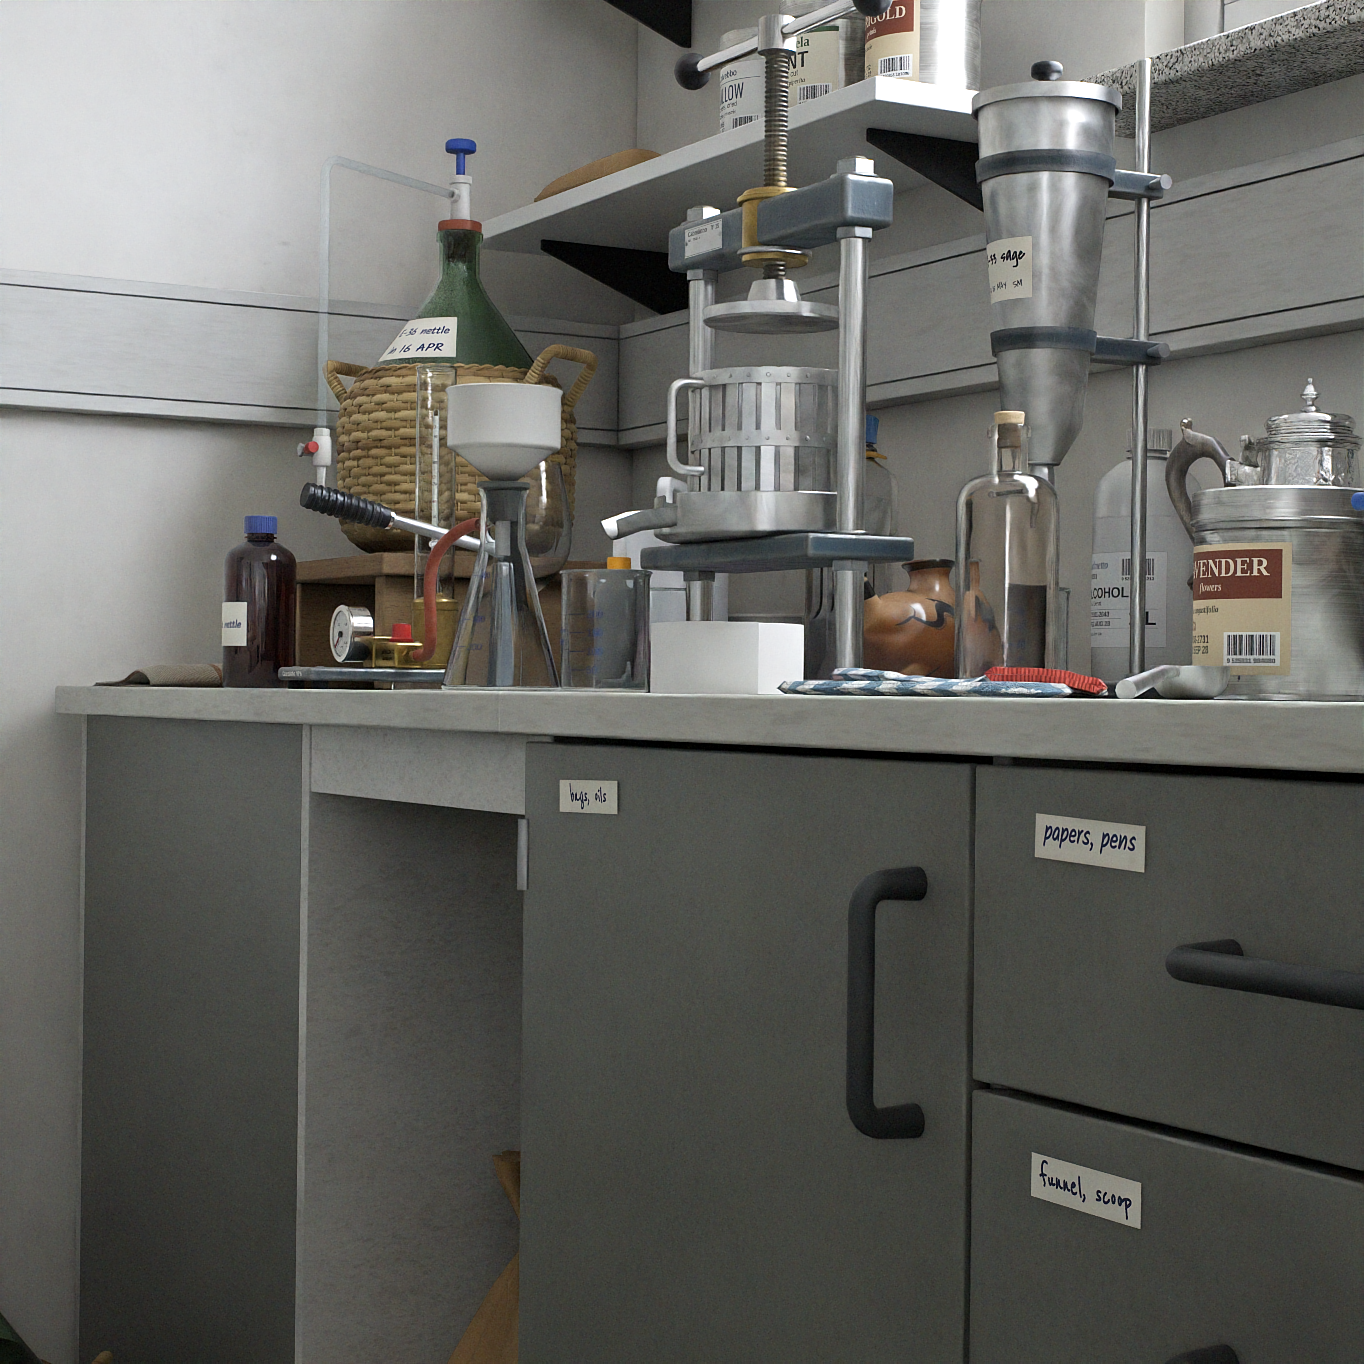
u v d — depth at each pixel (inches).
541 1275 69.11
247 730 92.52
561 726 67.57
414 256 120.82
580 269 118.92
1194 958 43.51
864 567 76.55
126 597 113.94
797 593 112.98
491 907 90.49
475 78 122.37
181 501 115.19
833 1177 56.39
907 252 102.60
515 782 72.91
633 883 64.75
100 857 108.49
